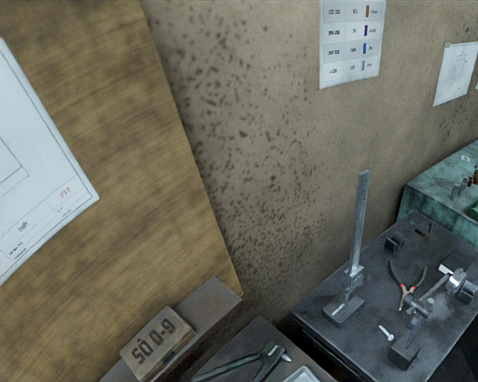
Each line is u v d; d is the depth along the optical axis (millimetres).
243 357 794
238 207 536
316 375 766
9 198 205
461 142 1034
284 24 284
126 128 257
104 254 360
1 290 259
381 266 837
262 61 321
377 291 804
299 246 788
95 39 155
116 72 196
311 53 355
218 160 423
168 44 222
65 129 204
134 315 484
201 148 383
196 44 243
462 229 893
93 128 227
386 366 723
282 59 337
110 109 225
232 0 216
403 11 360
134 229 373
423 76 565
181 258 484
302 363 780
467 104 821
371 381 732
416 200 942
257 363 786
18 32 107
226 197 496
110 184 296
